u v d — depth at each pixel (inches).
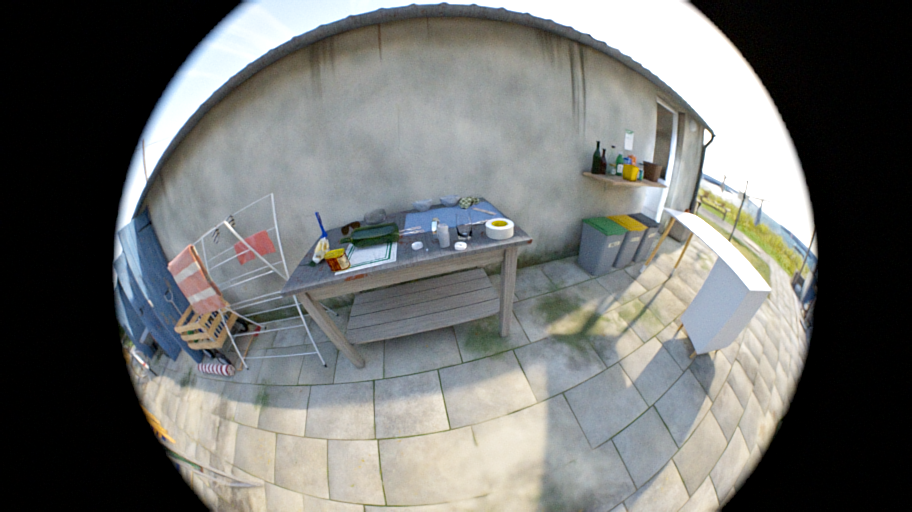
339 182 44.16
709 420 16.48
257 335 54.19
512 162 52.68
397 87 34.24
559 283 68.34
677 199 79.78
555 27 22.24
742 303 17.26
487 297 54.10
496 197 58.17
